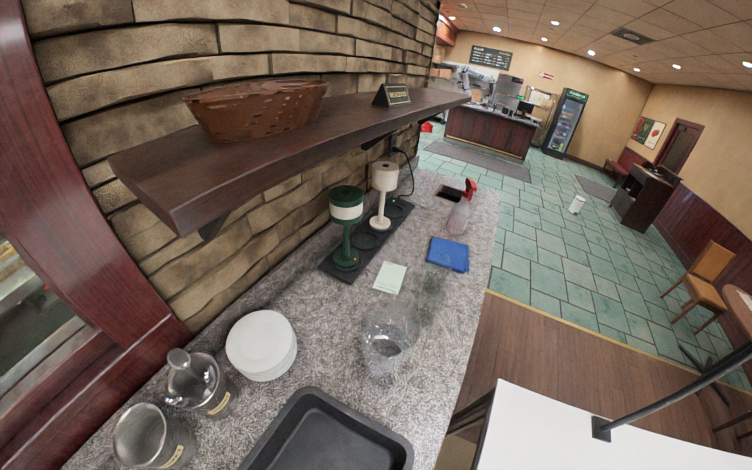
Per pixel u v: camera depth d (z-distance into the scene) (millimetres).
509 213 3075
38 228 166
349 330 634
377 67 784
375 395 504
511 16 3517
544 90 5690
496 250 2416
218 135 255
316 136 295
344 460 387
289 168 247
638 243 2903
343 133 314
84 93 178
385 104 519
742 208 1635
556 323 1724
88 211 226
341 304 698
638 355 1450
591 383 1306
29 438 139
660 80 3516
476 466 393
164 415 302
